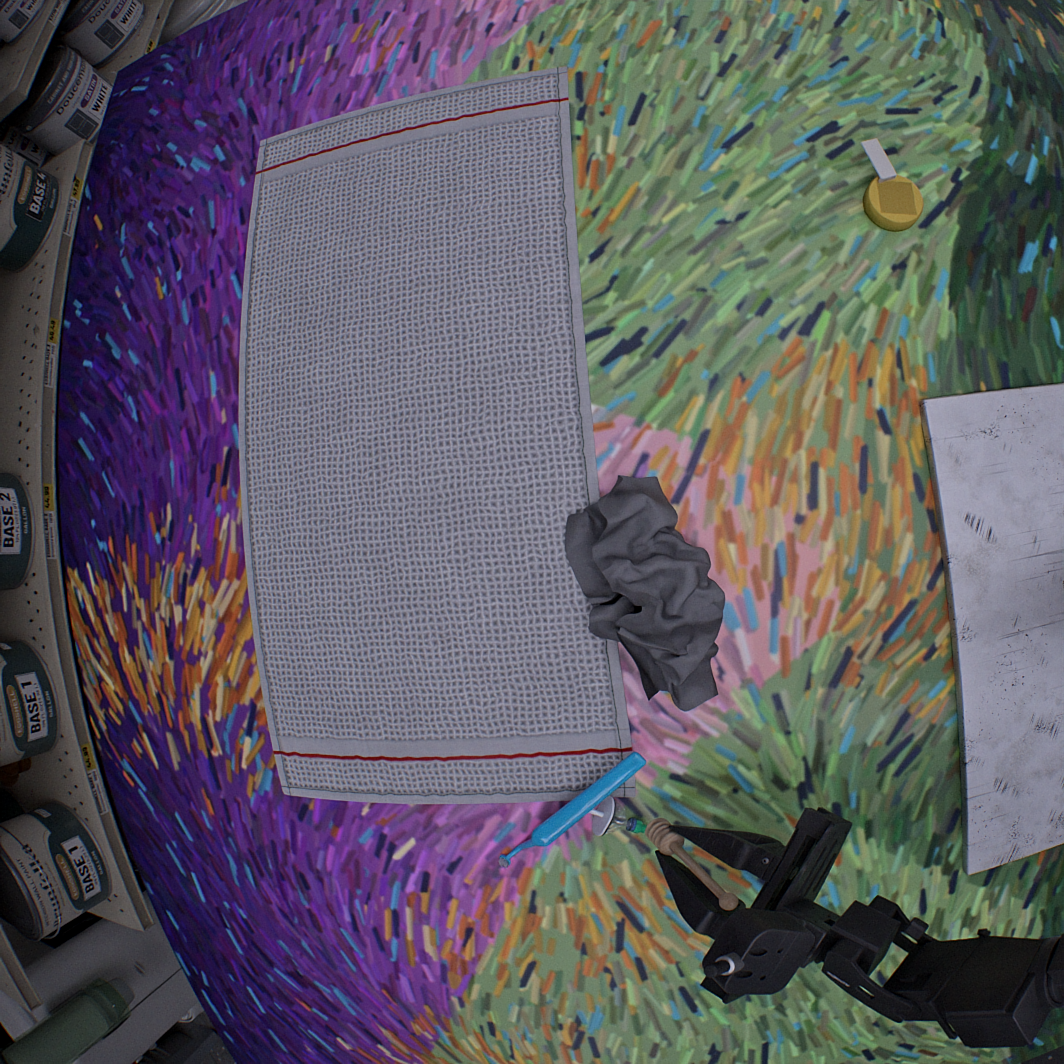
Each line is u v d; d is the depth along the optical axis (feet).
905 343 1.830
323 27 1.889
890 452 1.816
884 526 1.807
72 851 1.891
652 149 1.856
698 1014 1.735
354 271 1.830
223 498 1.809
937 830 1.766
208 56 1.890
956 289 1.838
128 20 2.452
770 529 1.806
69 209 2.281
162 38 3.123
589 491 1.800
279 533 1.794
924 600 1.798
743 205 1.848
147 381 1.826
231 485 1.810
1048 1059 2.793
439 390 1.813
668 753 1.779
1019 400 1.778
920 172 1.855
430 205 1.838
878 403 1.822
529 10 1.884
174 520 1.805
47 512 2.222
